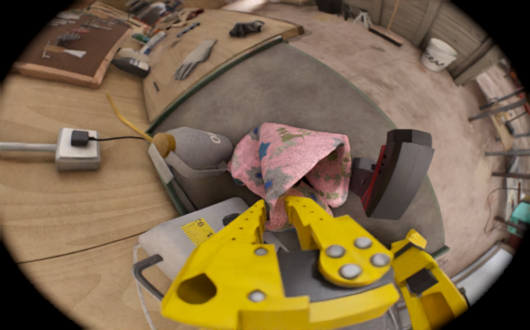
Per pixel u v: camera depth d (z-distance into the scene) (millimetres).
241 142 232
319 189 181
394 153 78
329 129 212
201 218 155
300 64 222
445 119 667
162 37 491
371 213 93
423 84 713
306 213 77
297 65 225
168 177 136
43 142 96
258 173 222
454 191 633
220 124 277
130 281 115
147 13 626
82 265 67
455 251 459
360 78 945
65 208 109
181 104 320
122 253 152
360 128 195
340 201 190
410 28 423
